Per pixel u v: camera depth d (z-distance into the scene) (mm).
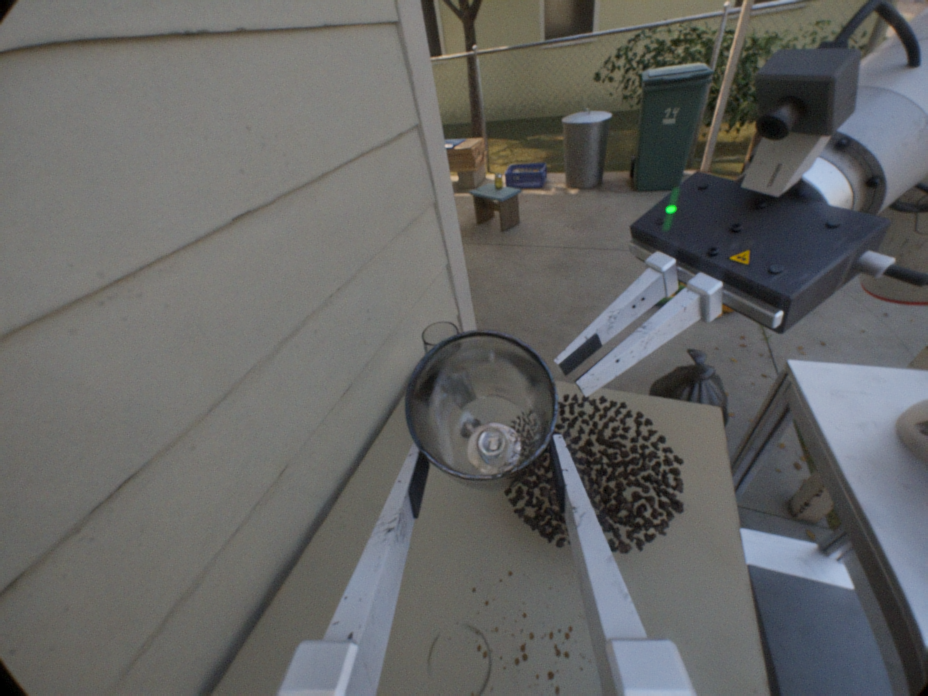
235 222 405
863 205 216
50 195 274
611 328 244
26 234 265
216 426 413
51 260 277
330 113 504
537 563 477
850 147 201
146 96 320
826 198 205
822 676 748
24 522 282
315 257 512
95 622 333
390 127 625
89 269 296
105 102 297
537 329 2092
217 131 373
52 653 308
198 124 357
